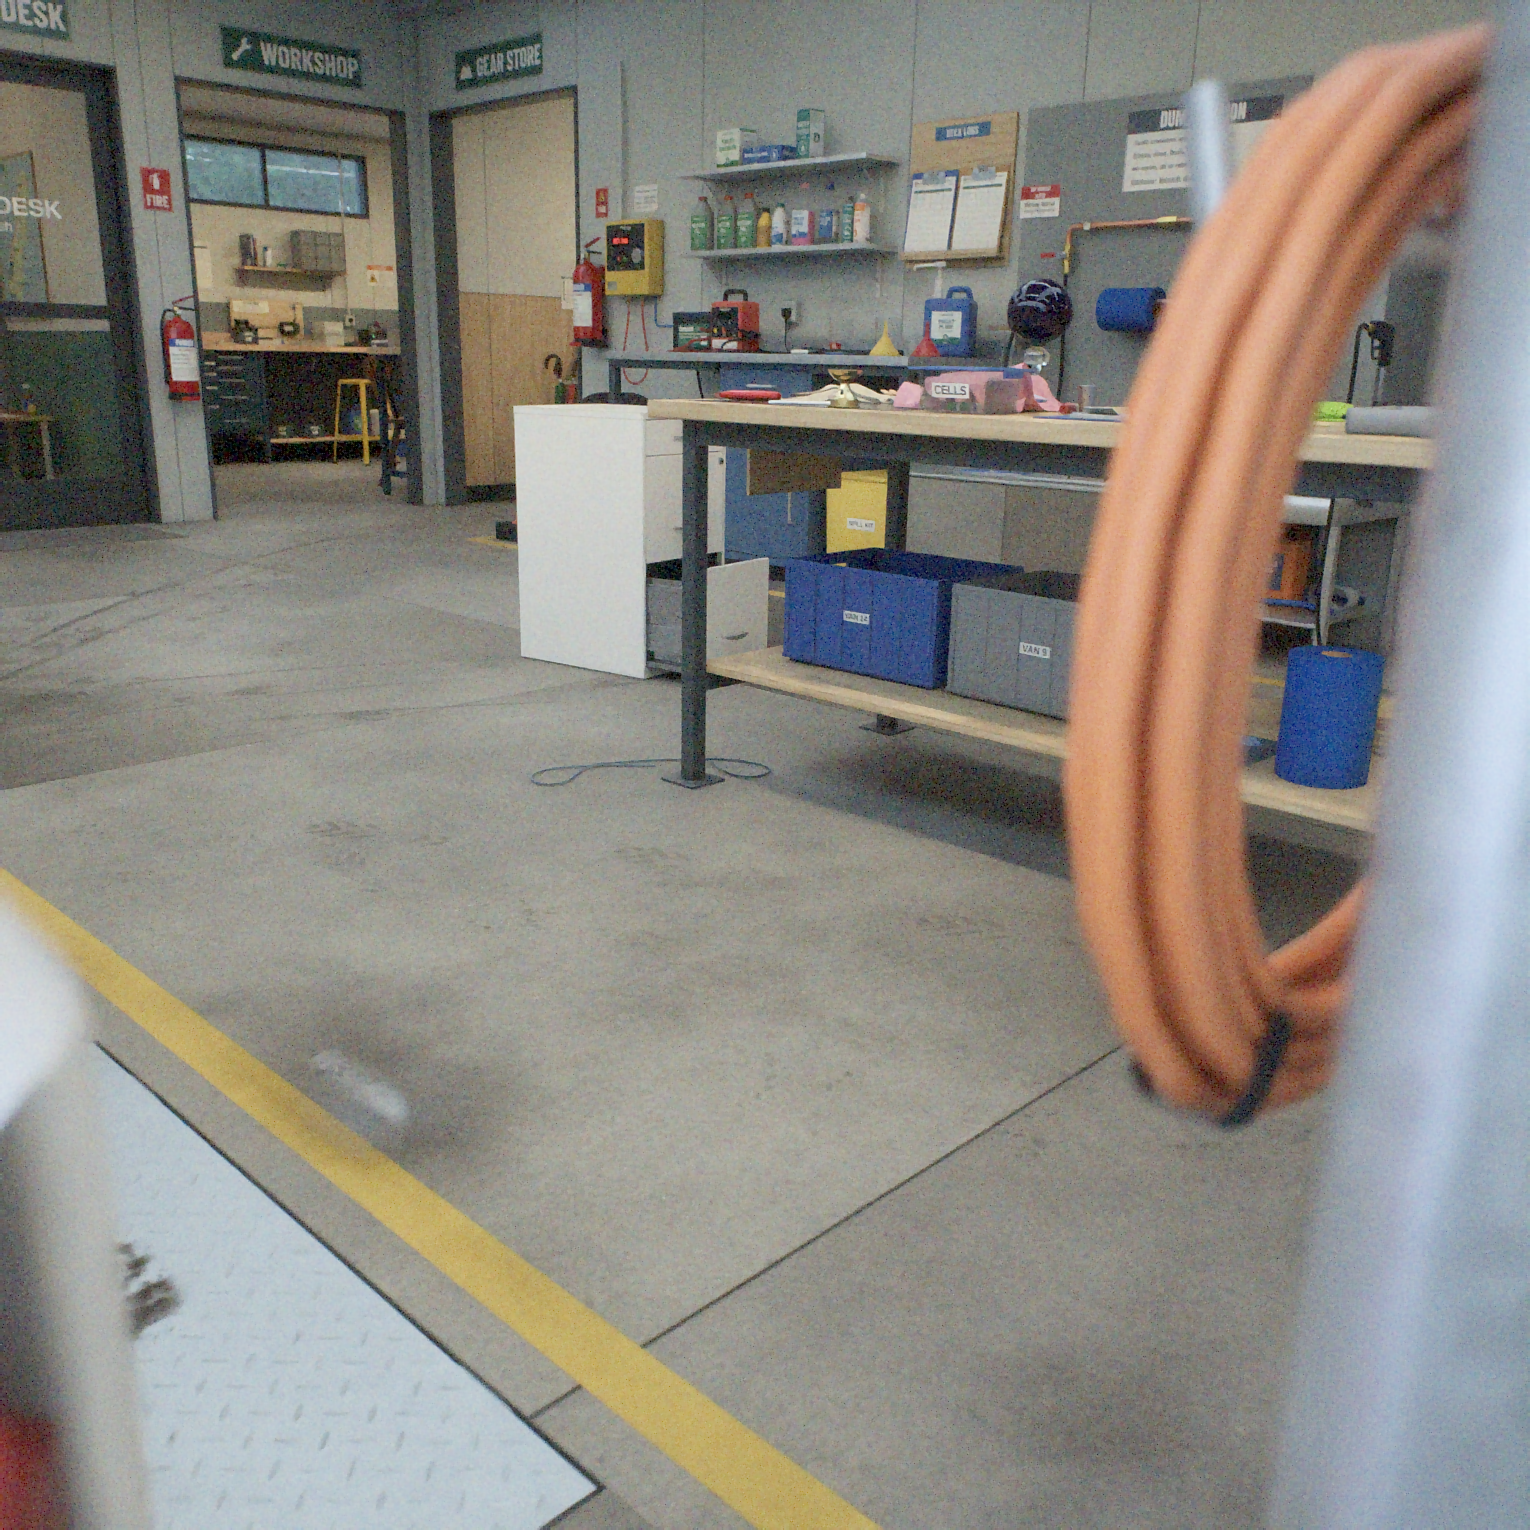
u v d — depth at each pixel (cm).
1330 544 404.8
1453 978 18.5
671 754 320.5
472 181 802.3
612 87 660.1
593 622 399.6
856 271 579.1
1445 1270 19.4
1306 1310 22.1
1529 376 16.6
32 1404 21.0
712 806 284.0
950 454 235.4
